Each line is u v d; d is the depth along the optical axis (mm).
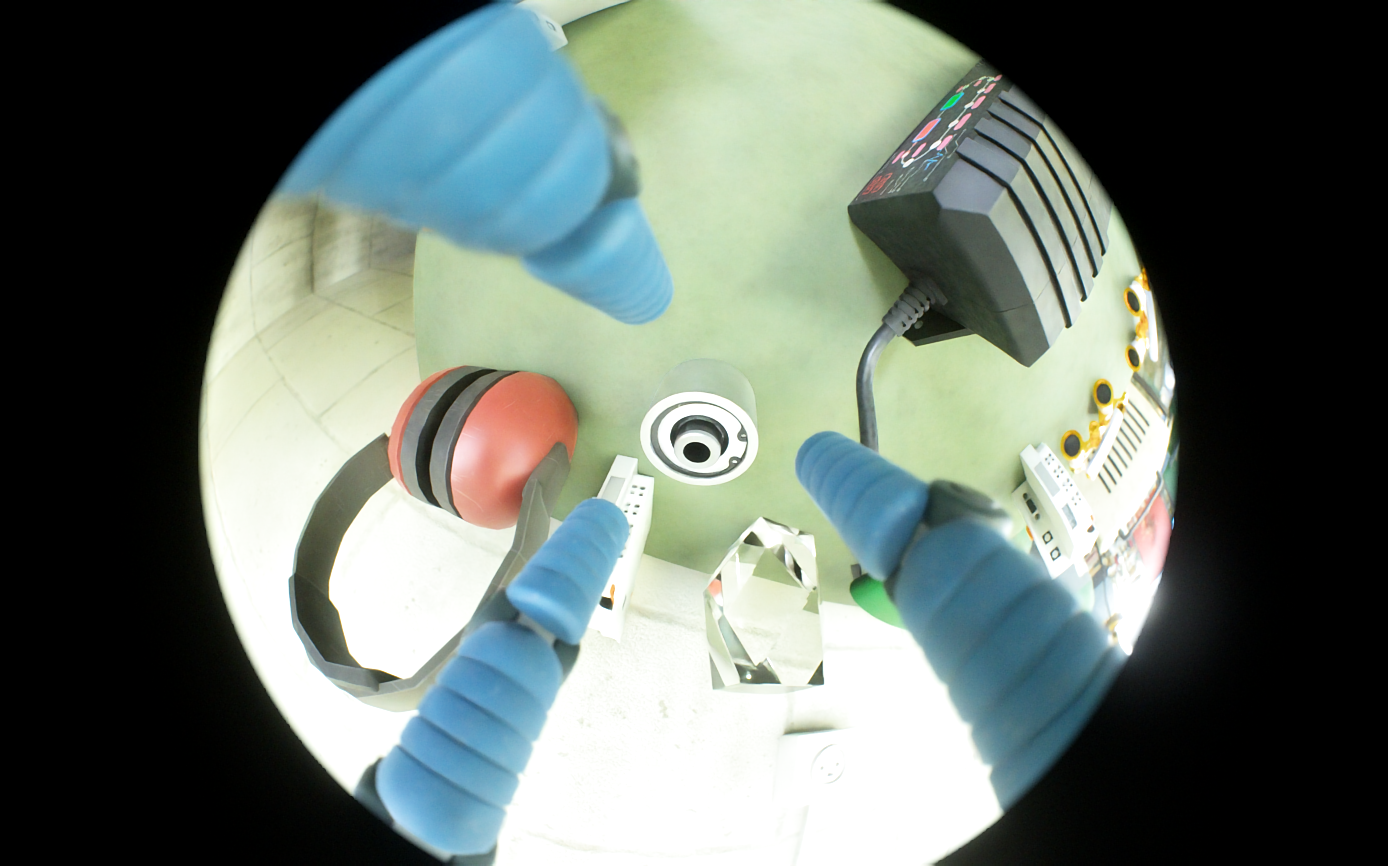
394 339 344
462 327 149
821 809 113
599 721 161
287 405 149
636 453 194
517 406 117
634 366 155
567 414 146
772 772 153
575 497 234
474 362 164
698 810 113
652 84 61
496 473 105
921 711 218
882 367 133
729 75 55
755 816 110
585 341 149
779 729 192
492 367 166
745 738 180
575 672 186
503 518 114
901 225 57
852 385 143
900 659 285
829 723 203
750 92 61
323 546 64
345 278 388
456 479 98
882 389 141
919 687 251
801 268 112
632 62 50
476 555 219
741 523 224
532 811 72
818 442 61
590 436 190
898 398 142
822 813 108
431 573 184
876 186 67
